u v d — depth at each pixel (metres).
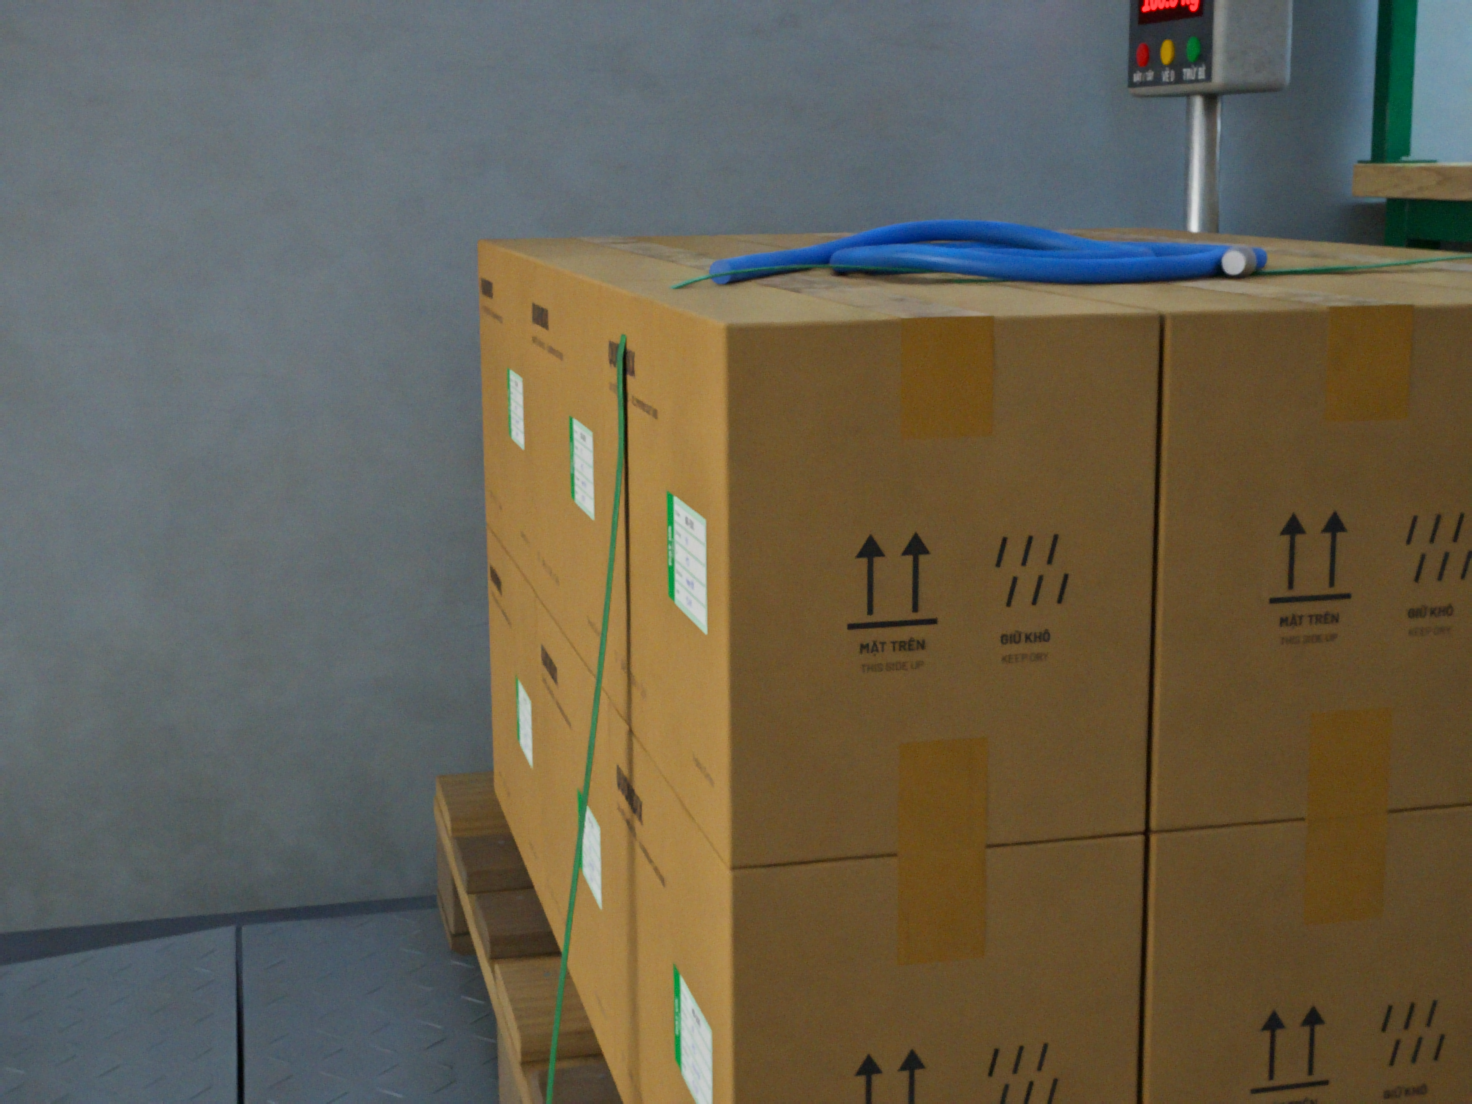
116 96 2.268
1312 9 2.567
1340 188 2.618
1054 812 1.097
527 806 1.854
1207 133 2.353
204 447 2.356
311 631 2.421
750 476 1.026
